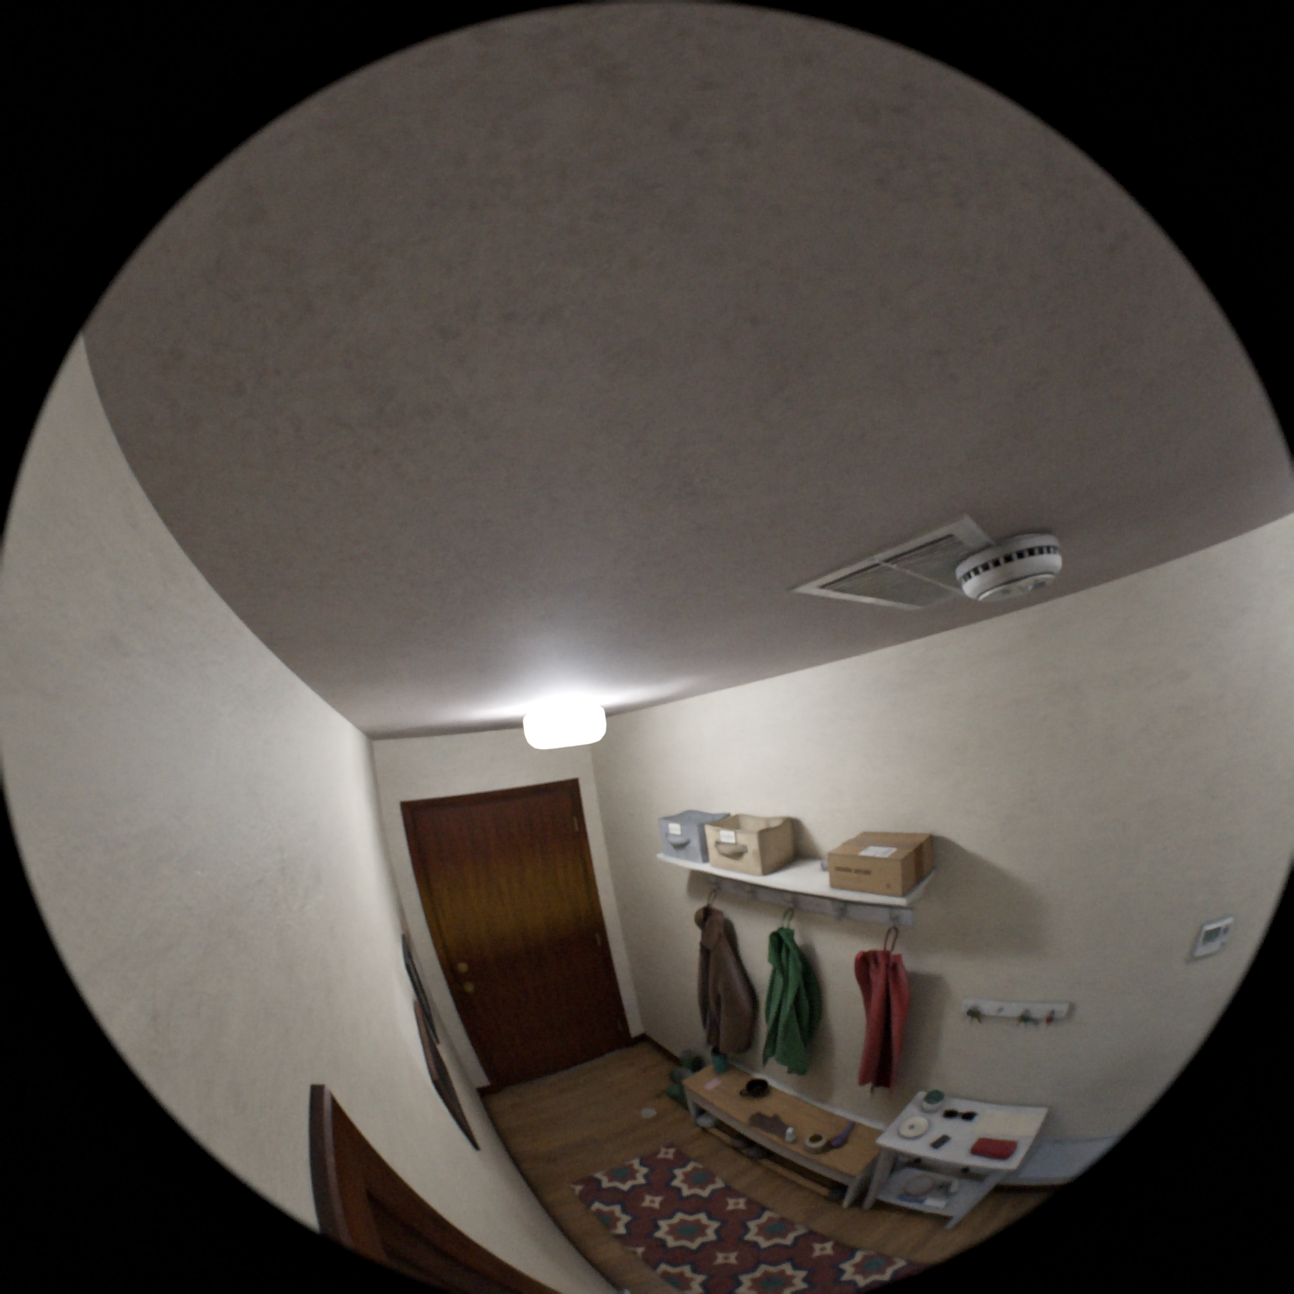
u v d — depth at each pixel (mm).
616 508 218
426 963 1782
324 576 211
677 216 64
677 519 241
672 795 1978
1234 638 263
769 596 432
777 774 1463
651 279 85
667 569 319
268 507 131
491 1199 252
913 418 153
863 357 118
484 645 451
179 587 123
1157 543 315
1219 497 133
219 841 145
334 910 394
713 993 1511
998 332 89
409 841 1934
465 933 1966
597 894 2453
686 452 176
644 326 103
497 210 54
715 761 1730
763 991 1472
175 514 98
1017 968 671
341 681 496
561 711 1203
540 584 307
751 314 101
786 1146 864
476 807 2205
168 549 106
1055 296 60
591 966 2308
